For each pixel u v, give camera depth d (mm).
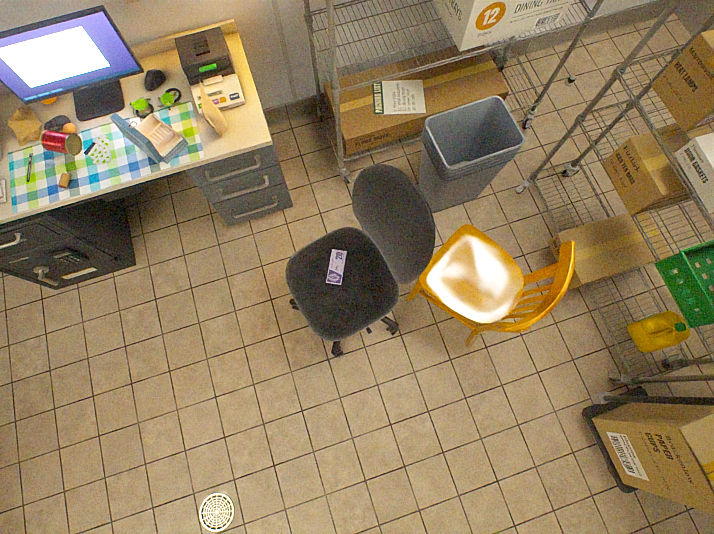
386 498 2020
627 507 1994
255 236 2424
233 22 1861
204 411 2147
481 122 2128
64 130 1728
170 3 1728
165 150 1670
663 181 1526
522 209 2453
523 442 2085
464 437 2096
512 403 2140
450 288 1849
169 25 1817
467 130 2149
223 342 2248
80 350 2244
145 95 1820
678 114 1464
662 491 1658
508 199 2473
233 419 2134
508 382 2171
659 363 2188
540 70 2741
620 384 2160
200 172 1833
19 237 1732
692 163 1385
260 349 2235
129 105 1806
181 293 2330
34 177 1707
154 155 1629
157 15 1758
